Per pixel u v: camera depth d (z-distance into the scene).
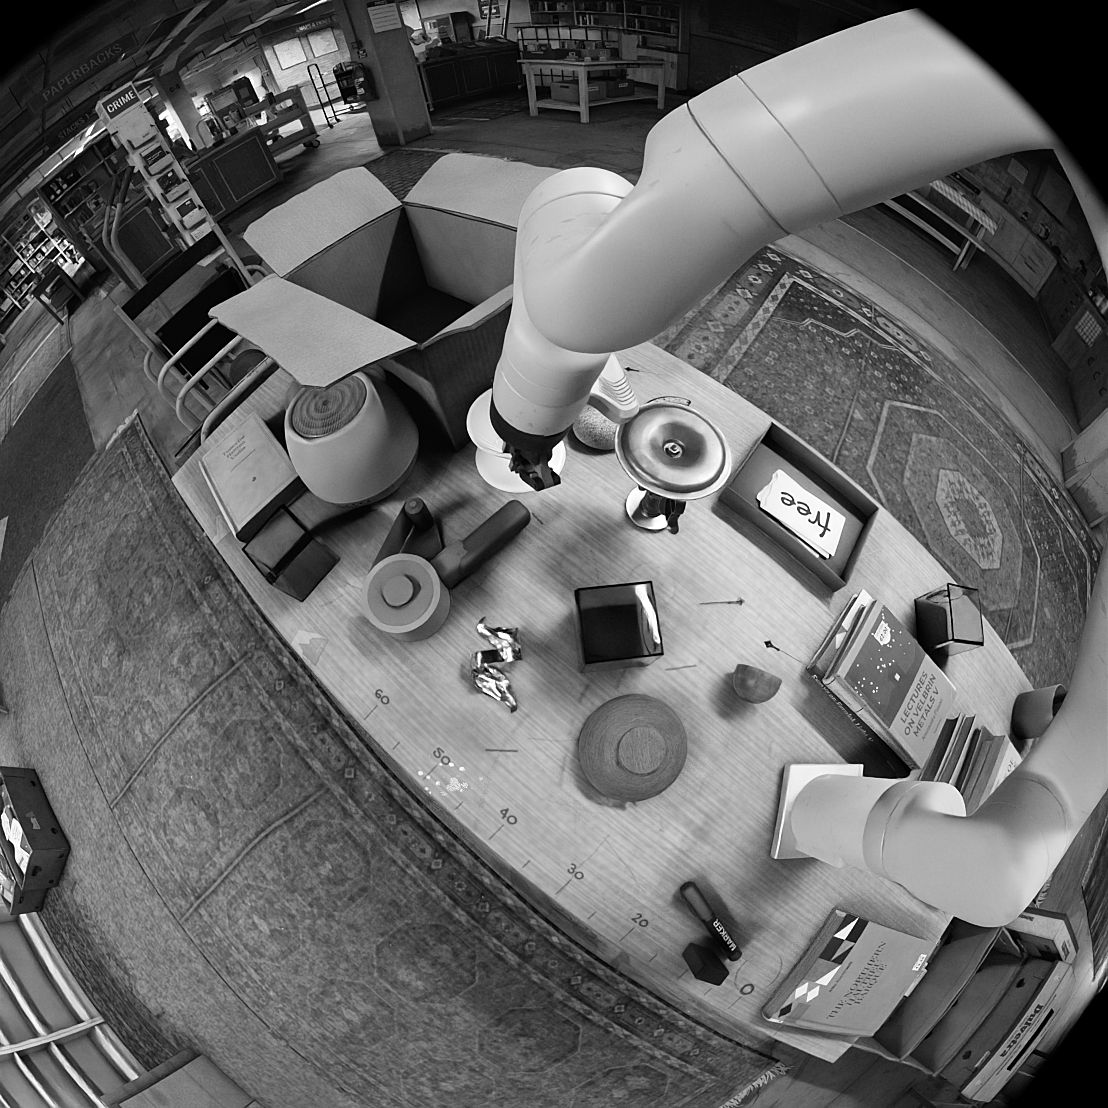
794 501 0.510
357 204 0.508
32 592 1.641
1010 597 1.038
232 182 2.355
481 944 1.014
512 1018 0.922
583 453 0.573
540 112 2.837
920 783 0.240
